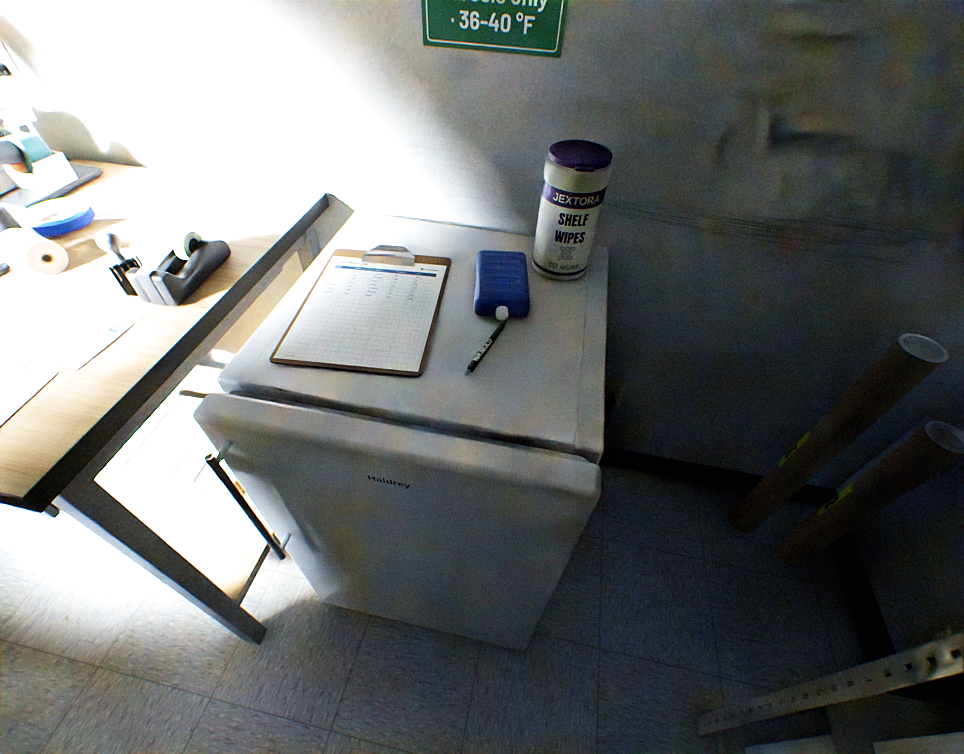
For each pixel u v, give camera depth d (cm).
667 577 131.1
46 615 118.8
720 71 73.0
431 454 57.1
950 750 54.2
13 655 112.5
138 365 63.8
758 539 139.9
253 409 60.9
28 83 98.7
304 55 83.6
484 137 87.6
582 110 80.9
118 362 64.0
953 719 67.2
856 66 69.2
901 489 100.5
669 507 146.3
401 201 100.9
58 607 120.1
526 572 75.4
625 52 73.7
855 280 92.9
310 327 71.4
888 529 119.3
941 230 83.0
